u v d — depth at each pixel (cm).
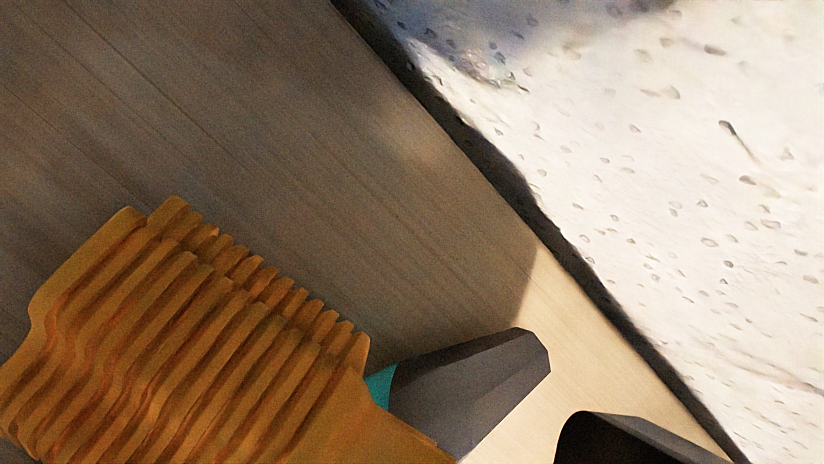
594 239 15.0
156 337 7.3
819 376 13.8
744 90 8.7
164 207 9.0
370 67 12.3
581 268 16.7
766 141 9.2
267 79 11.3
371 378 11.9
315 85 11.8
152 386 7.2
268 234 11.6
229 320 7.6
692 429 18.6
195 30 10.6
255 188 11.4
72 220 9.9
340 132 12.1
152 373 7.1
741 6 7.6
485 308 14.2
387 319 13.0
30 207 9.6
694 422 18.7
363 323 12.7
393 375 11.8
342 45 12.0
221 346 7.5
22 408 7.4
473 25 11.1
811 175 9.2
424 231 13.3
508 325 14.6
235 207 11.2
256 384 7.4
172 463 7.7
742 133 9.4
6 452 9.6
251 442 7.1
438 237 13.5
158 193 10.5
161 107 10.5
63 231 9.9
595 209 13.8
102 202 10.1
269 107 11.4
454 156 13.5
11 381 7.4
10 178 9.4
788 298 12.1
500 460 14.8
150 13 10.3
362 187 12.5
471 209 13.8
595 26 9.4
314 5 11.7
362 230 12.5
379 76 12.5
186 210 9.4
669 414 18.0
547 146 12.9
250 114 11.2
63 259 9.9
